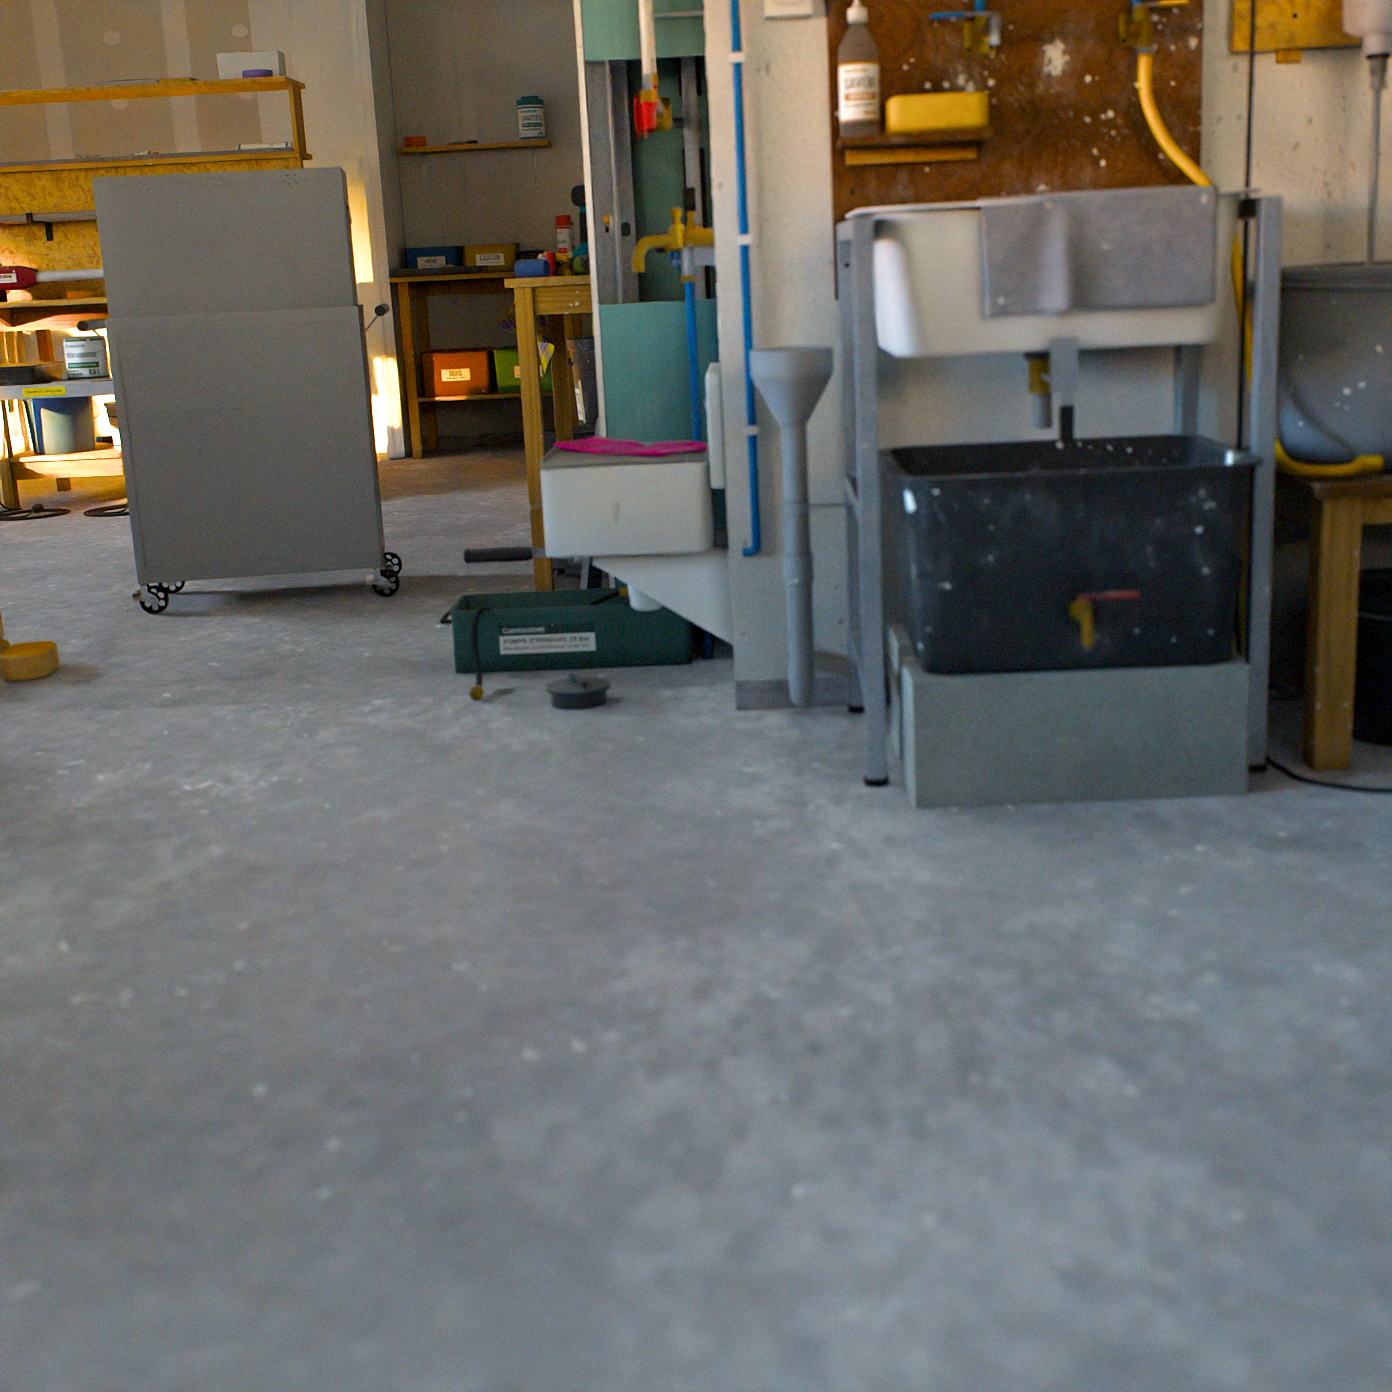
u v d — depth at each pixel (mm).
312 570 4519
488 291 8216
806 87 2969
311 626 4229
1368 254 2812
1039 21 2915
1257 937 2068
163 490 4424
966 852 2410
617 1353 1336
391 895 2355
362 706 3409
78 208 6630
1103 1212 1497
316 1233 1526
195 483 4431
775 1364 1313
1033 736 2579
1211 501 2485
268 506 4470
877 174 2982
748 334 3050
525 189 8169
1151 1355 1302
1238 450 2620
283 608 4483
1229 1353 1300
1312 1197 1504
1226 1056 1771
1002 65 2934
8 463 6858
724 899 2278
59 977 2129
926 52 2933
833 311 3057
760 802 2679
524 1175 1607
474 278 7787
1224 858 2337
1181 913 2153
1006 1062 1782
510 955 2127
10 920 2332
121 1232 1544
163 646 4080
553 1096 1758
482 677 3603
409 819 2682
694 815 2632
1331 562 2615
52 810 2822
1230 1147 1594
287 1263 1482
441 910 2290
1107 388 3074
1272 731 2924
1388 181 2976
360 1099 1772
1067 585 2529
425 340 8277
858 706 3174
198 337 4352
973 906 2211
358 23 7579
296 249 4337
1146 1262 1421
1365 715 2811
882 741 2712
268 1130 1717
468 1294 1423
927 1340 1333
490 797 2774
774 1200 1543
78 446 6938
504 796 2775
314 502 4484
